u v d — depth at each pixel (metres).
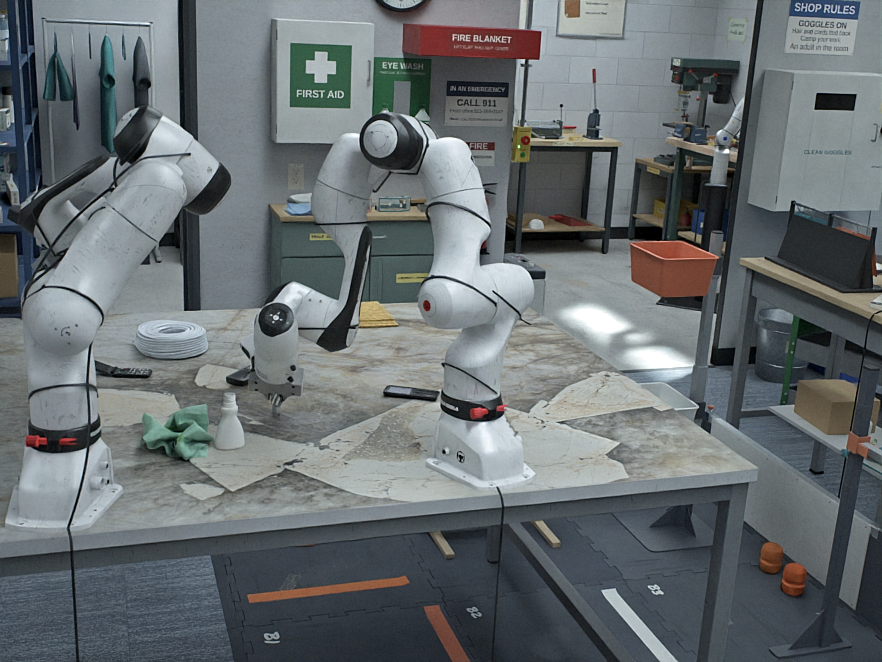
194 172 1.874
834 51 5.379
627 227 8.822
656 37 8.410
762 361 5.540
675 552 3.696
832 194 5.345
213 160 1.910
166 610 3.210
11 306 6.130
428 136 2.057
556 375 2.667
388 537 3.696
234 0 4.466
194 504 1.899
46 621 3.123
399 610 3.256
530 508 2.046
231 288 4.819
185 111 4.525
